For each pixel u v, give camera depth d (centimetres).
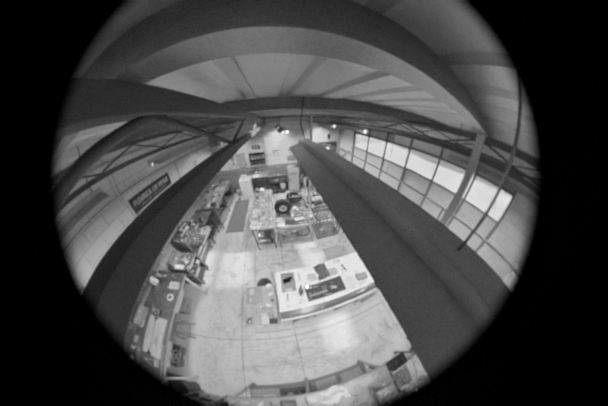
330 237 324.7
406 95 48.2
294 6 7.4
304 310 119.7
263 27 5.9
